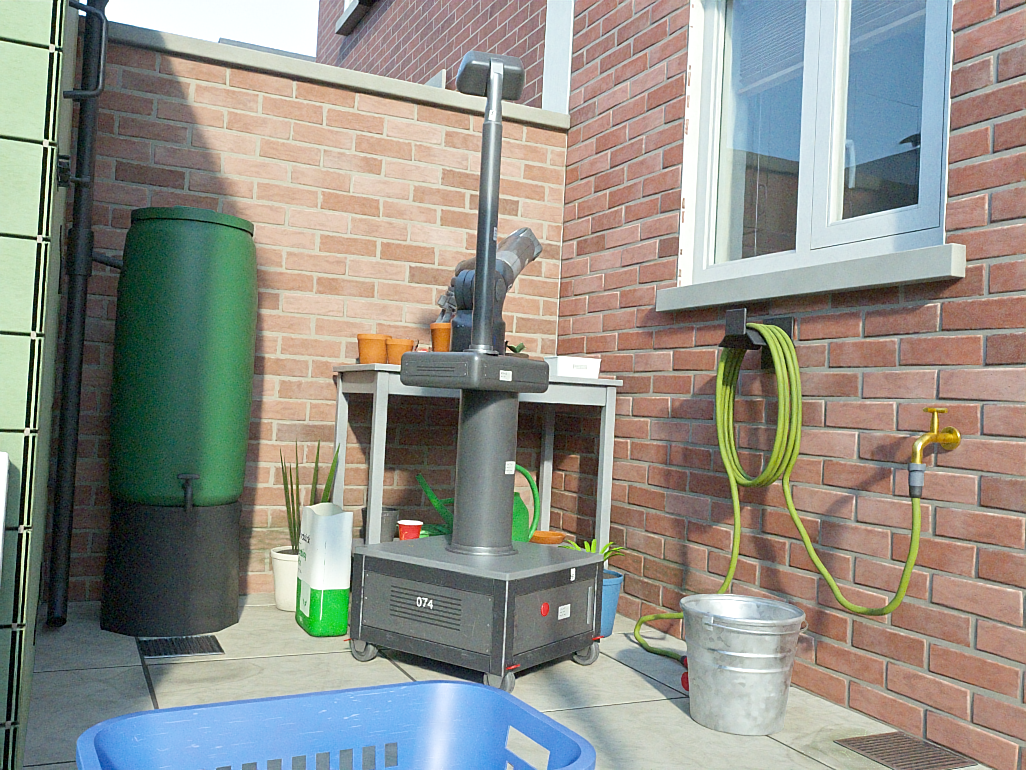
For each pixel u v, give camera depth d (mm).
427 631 2322
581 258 3581
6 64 1198
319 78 3283
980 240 2006
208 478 2666
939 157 2178
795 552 2454
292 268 3270
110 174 3023
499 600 2197
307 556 2752
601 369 3394
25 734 1681
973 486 1988
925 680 2068
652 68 3210
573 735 1208
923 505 2100
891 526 2178
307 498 3291
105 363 3013
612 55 3456
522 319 3653
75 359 2635
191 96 3131
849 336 2329
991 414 1958
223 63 3169
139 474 2617
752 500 2616
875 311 2255
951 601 2018
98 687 2147
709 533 2780
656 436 3058
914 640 2101
